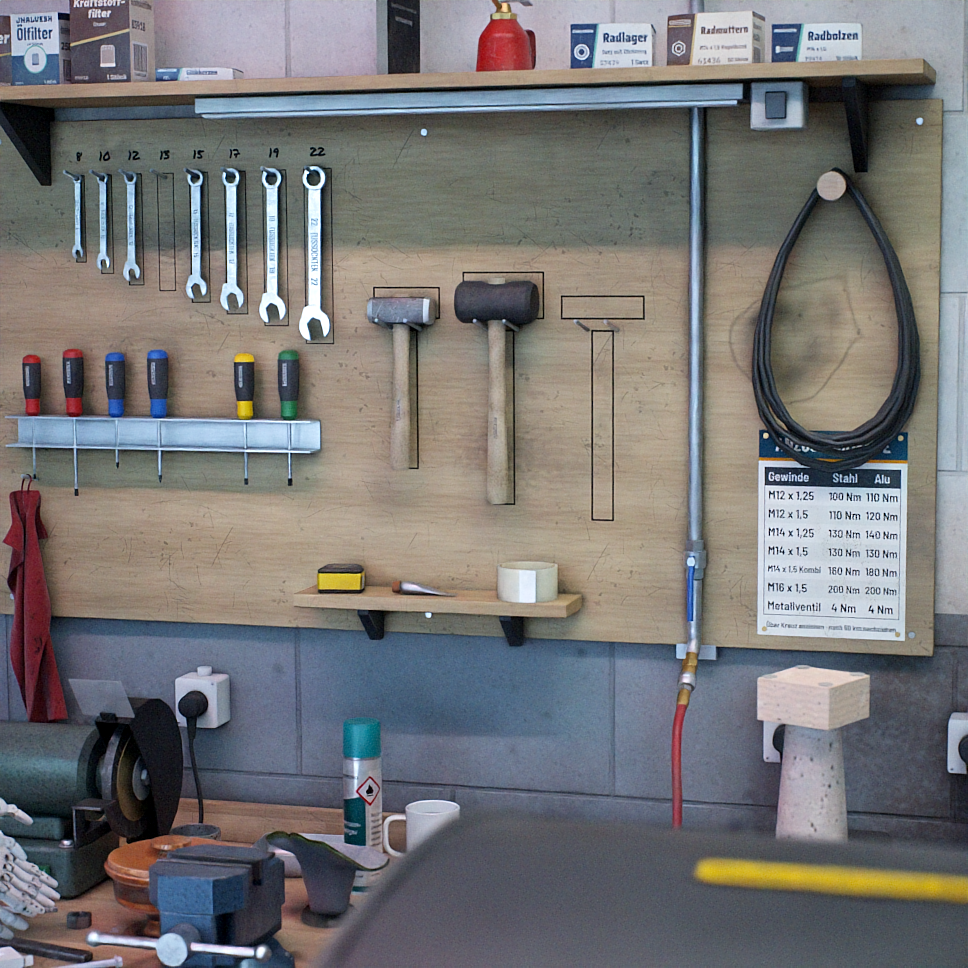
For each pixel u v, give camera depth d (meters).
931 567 3.026
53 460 3.395
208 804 3.358
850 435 2.983
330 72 3.217
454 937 0.878
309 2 3.214
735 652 3.136
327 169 3.215
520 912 0.897
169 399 3.327
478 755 3.265
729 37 2.903
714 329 3.077
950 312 2.999
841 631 3.071
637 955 0.855
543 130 3.116
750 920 0.881
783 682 2.727
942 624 3.048
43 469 3.401
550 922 0.886
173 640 3.389
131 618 3.385
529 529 3.186
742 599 3.107
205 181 3.272
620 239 3.101
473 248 3.165
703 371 3.088
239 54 3.254
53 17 3.163
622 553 3.150
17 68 3.197
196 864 2.655
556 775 3.234
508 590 3.105
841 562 3.060
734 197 3.049
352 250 3.218
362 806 3.056
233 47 3.256
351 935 0.880
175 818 3.376
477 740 3.263
